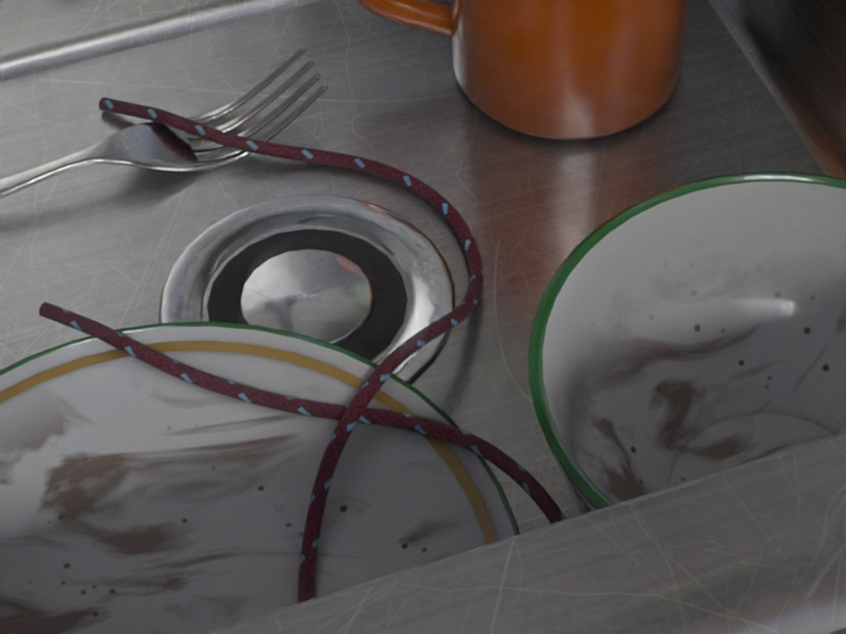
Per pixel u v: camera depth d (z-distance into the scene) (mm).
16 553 584
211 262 666
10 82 722
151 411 609
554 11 650
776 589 380
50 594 575
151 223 679
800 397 615
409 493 586
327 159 690
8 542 586
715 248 606
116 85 720
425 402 599
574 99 679
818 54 685
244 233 673
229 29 737
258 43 732
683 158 692
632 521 392
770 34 715
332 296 653
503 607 381
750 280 614
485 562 387
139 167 695
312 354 612
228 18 740
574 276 577
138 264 668
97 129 707
